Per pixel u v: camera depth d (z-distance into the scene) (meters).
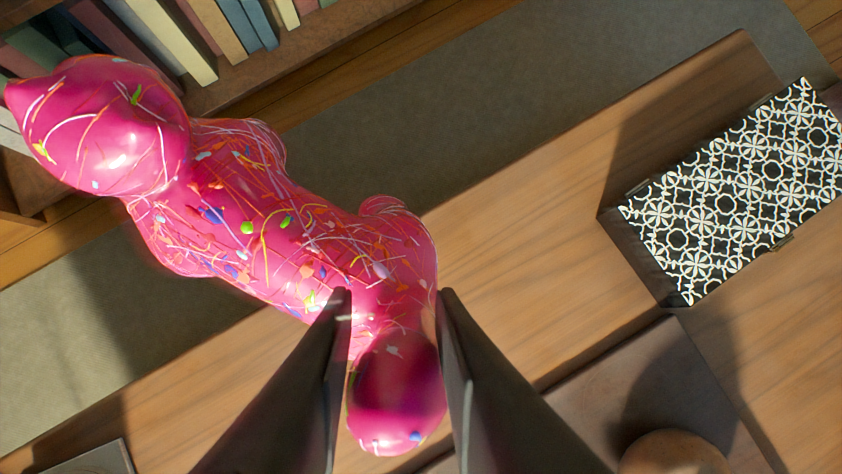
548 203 0.612
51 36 0.709
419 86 1.004
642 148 0.622
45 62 0.724
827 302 0.601
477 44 1.017
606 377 0.570
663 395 0.569
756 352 0.592
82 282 0.945
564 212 0.611
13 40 0.663
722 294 0.600
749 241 0.545
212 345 0.585
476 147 0.989
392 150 0.986
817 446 0.579
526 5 1.030
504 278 0.599
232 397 0.578
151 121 0.168
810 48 1.026
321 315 0.118
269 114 1.001
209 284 0.948
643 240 0.543
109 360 0.927
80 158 0.167
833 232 0.612
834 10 1.047
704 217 0.548
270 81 0.947
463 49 1.015
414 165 0.983
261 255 0.193
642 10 1.032
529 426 0.073
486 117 0.997
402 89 1.003
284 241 0.193
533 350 0.589
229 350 0.584
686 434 0.516
